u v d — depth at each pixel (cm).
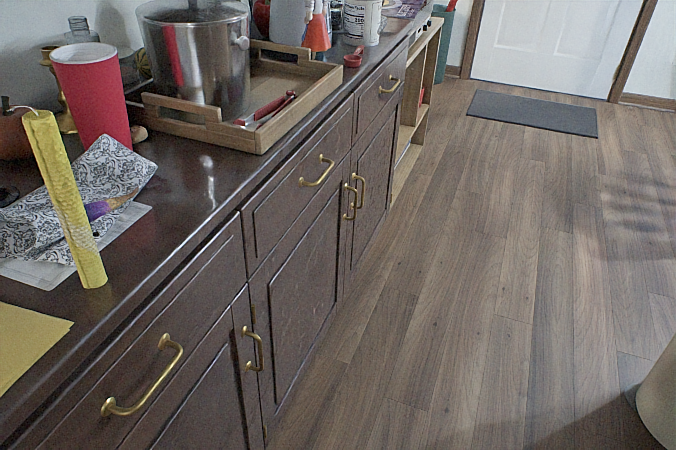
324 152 103.7
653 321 170.5
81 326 50.4
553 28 319.5
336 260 138.1
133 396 59.3
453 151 266.0
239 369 89.2
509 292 179.5
